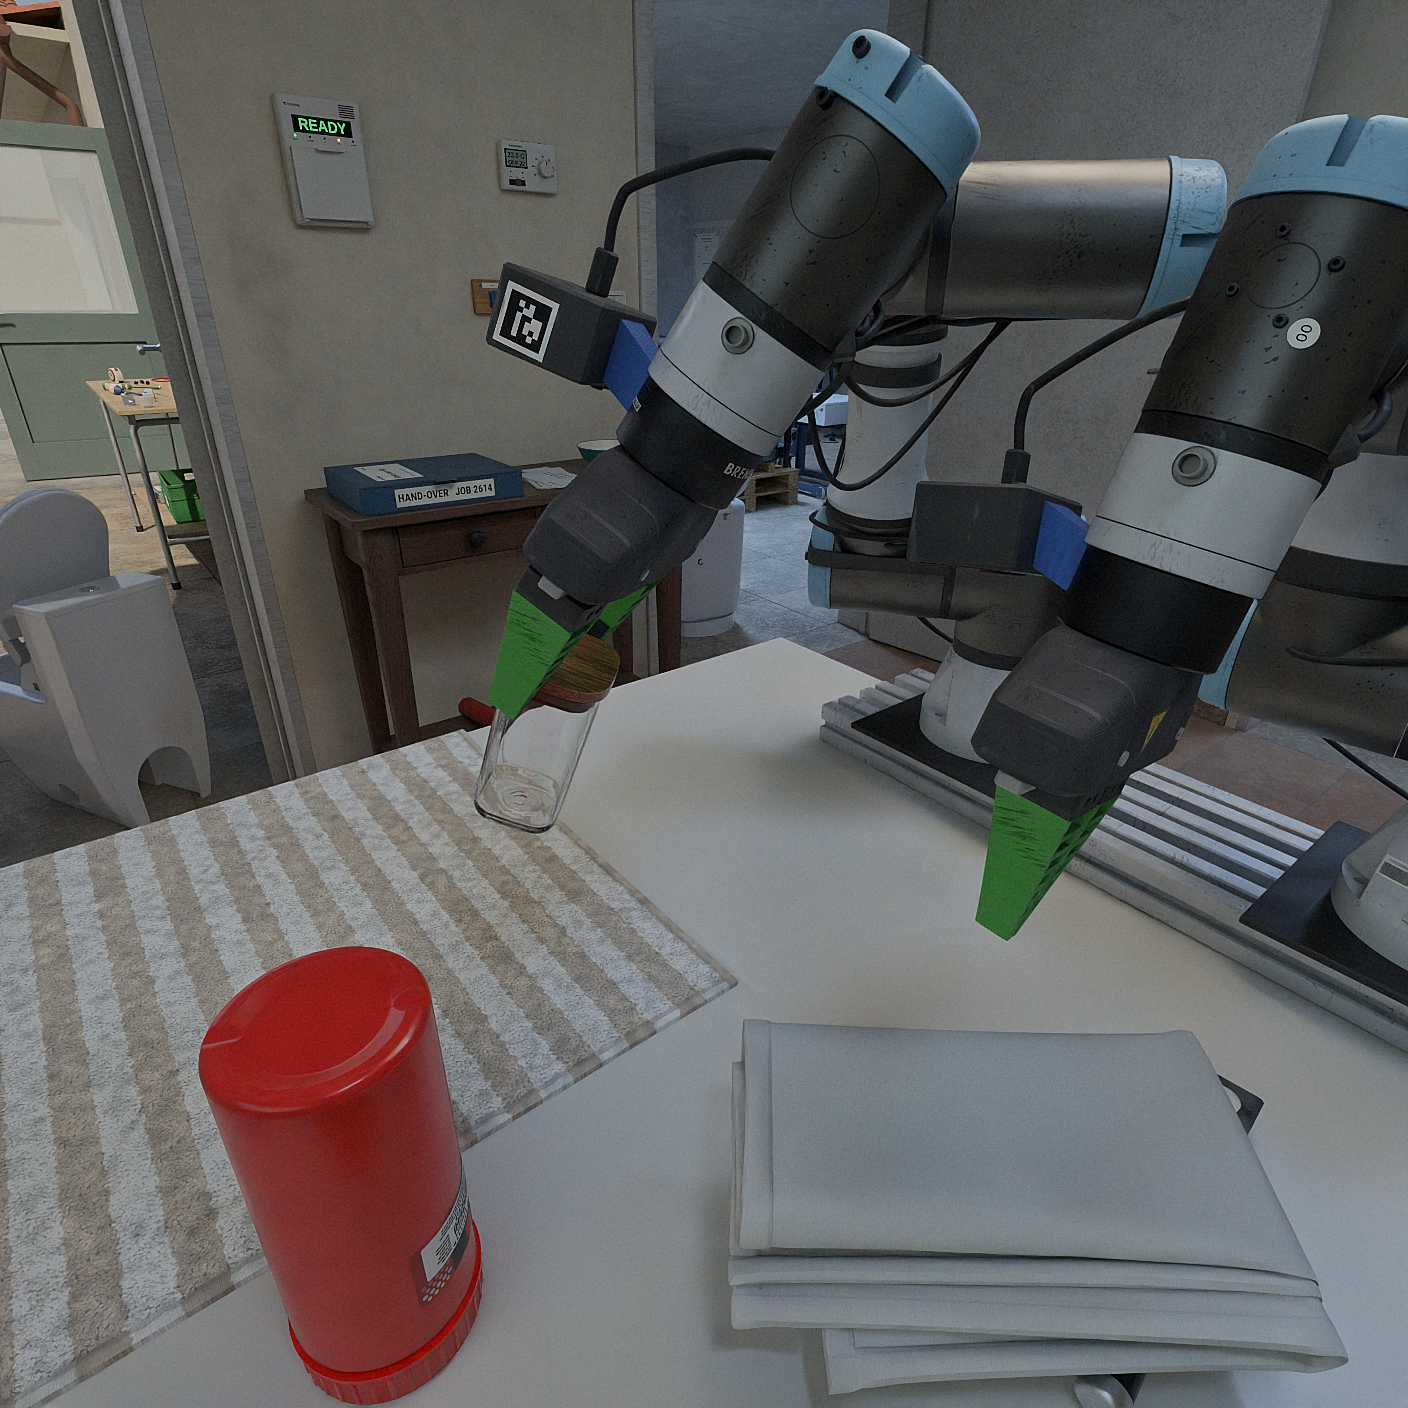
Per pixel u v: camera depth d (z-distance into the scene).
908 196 0.295
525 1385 0.344
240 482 1.711
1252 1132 0.453
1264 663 0.518
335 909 0.599
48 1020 0.505
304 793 0.734
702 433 0.334
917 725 0.778
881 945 0.580
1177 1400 0.342
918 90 0.277
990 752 0.278
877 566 0.681
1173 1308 0.326
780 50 5.153
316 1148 0.268
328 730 2.011
